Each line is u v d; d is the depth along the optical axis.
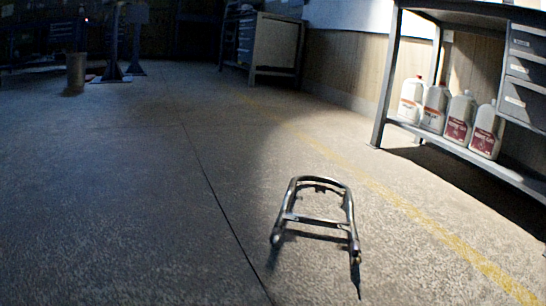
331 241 0.757
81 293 0.438
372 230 0.820
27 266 0.437
